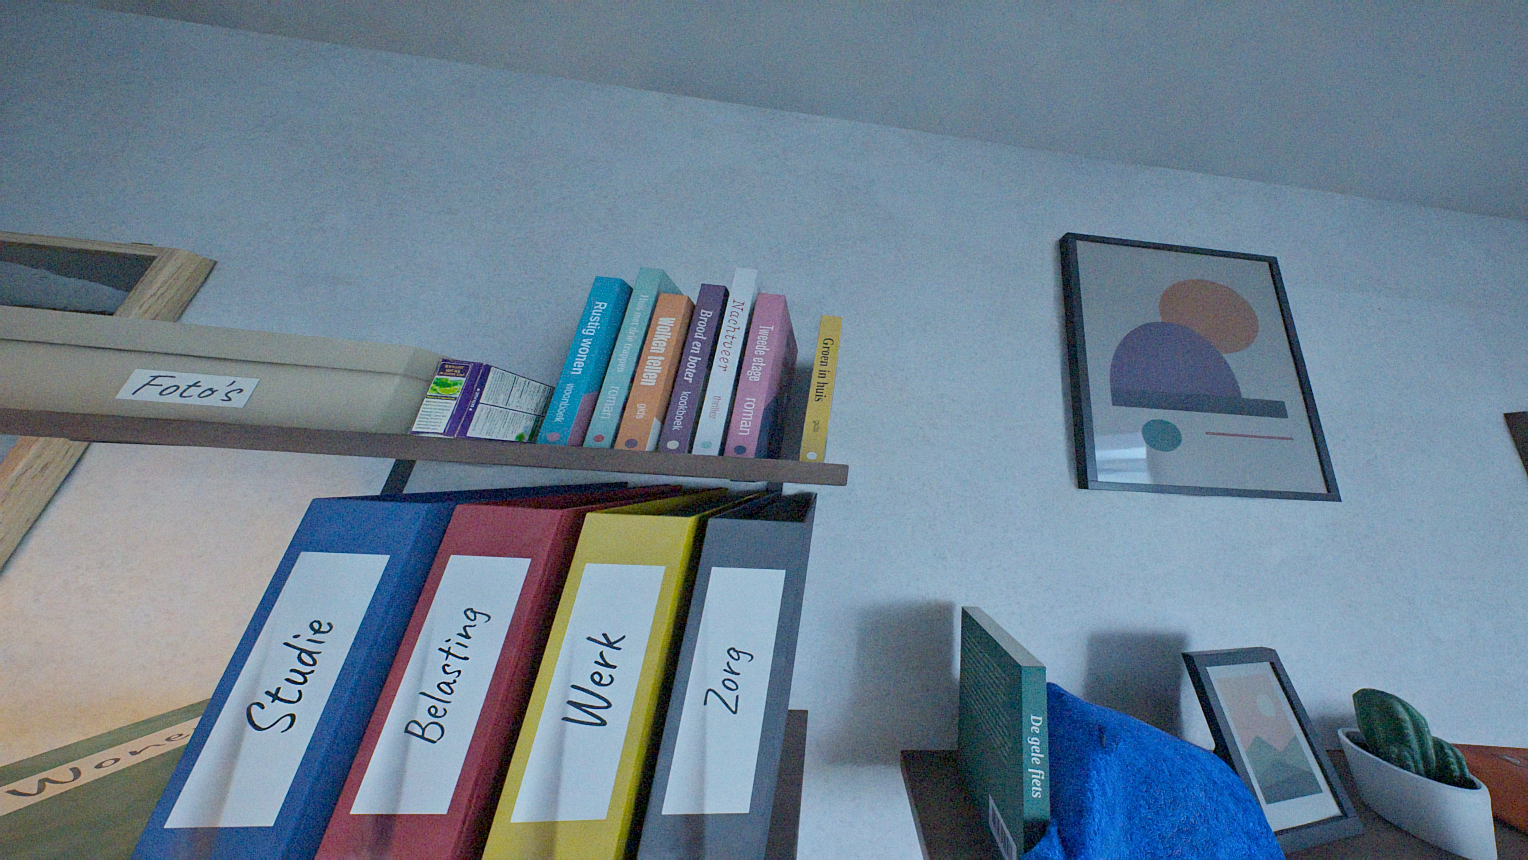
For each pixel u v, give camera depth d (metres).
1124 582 0.443
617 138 0.537
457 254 0.464
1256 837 0.263
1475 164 0.599
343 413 0.237
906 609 0.409
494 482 0.400
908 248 0.539
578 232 0.490
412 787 0.140
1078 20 0.448
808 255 0.518
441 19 0.490
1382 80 0.490
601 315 0.286
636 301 0.299
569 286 0.468
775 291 0.497
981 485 0.456
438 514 0.167
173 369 0.228
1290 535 0.482
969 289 0.531
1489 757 0.347
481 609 0.158
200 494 0.369
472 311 0.447
